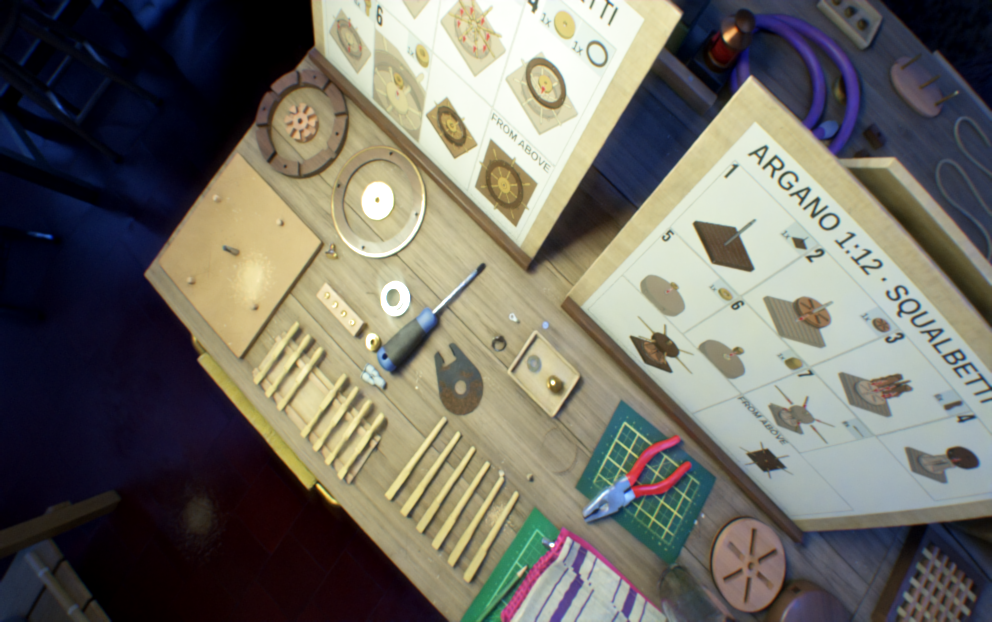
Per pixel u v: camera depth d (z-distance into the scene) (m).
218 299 0.559
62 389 1.345
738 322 0.403
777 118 0.284
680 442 0.550
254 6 1.492
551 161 0.438
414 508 0.542
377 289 0.572
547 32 0.358
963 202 0.584
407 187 0.587
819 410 0.397
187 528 1.298
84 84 1.466
